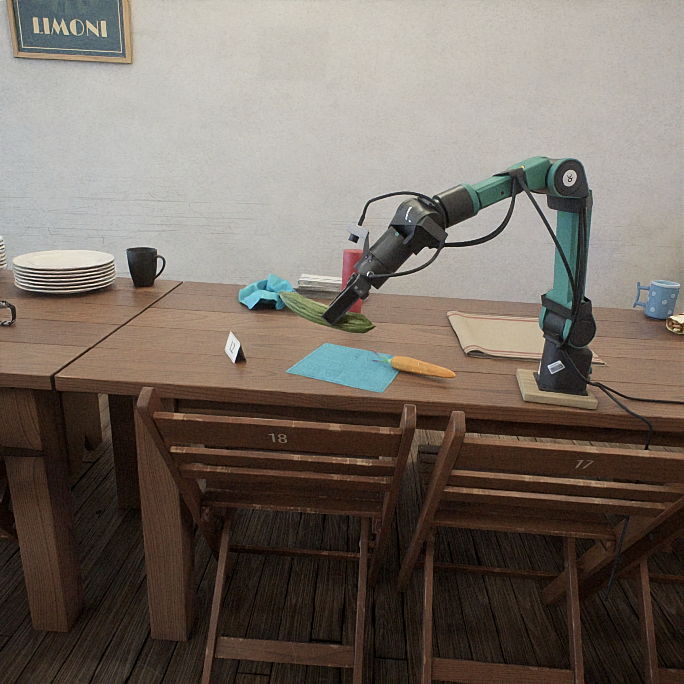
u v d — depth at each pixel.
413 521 1.911
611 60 2.447
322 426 0.893
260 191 2.700
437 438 2.477
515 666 1.272
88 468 2.109
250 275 2.840
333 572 1.662
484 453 0.896
